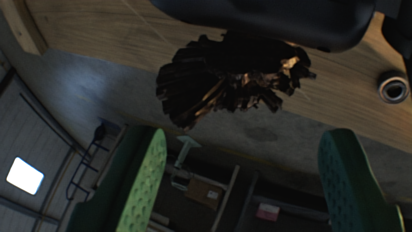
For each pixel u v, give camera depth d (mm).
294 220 2558
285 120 1467
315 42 76
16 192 3612
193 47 137
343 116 184
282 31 80
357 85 150
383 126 168
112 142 3258
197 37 180
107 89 2105
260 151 1953
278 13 72
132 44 216
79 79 2189
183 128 113
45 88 3041
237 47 116
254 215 2457
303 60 113
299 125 1450
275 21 76
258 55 110
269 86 114
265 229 2531
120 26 199
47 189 4725
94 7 187
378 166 1436
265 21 78
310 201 2605
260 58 109
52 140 4721
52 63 2155
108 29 209
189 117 115
